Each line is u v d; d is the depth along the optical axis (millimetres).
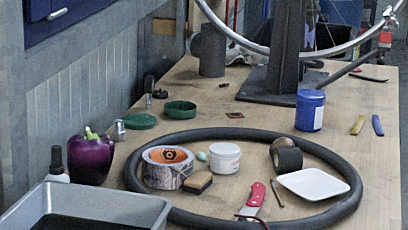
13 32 1202
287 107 1875
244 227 1229
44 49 1332
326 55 1939
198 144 1615
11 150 1247
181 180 1399
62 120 1799
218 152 1459
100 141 1358
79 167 1355
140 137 1638
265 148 1612
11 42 1200
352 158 1584
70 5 1473
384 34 1744
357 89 2043
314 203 1374
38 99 1652
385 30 1785
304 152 1602
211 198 1372
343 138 1691
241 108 1851
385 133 1734
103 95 2059
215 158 1466
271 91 1954
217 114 1802
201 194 1385
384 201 1397
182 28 2270
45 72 1348
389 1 6160
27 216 1164
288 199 1384
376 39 6268
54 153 1221
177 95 1924
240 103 1887
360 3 4335
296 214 1329
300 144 1598
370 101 1950
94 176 1372
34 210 1186
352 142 1670
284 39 1895
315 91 1726
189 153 1441
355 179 1422
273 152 1508
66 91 1800
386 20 1752
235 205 1350
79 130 1919
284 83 1946
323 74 2123
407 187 3532
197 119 1762
